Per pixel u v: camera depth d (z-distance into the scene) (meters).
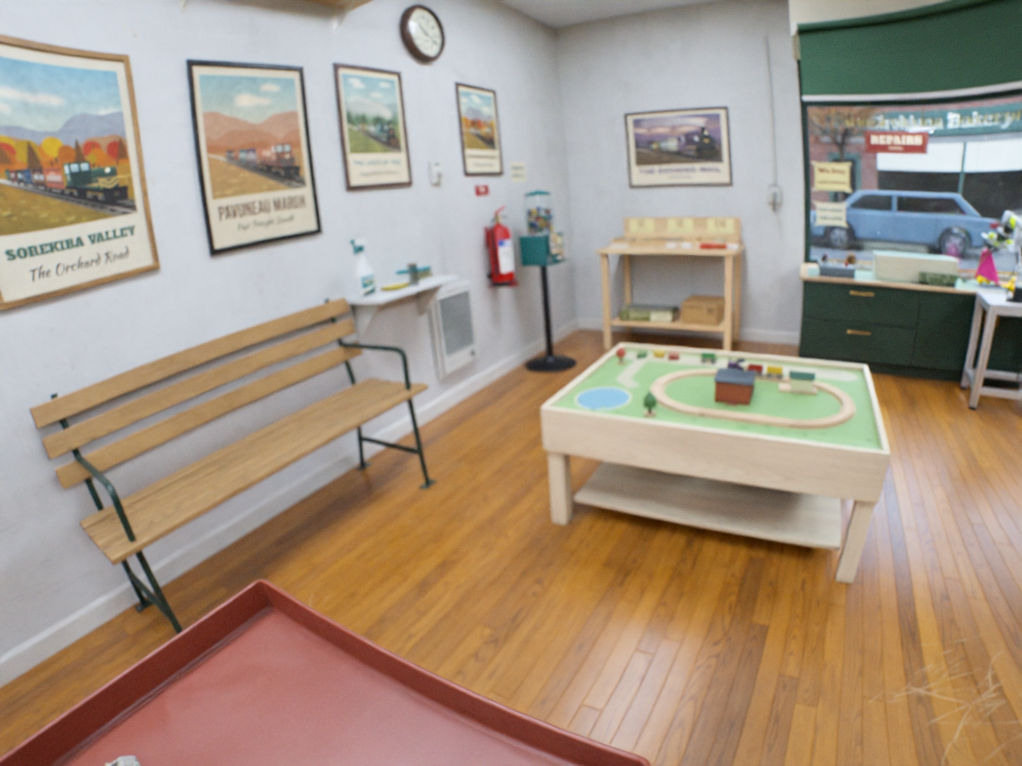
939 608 1.184
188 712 0.295
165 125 1.490
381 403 2.028
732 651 1.240
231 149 1.737
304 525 2.040
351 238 2.349
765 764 0.904
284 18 1.793
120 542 1.190
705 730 1.025
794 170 3.241
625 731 1.065
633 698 1.156
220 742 0.274
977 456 1.870
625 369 2.095
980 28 1.967
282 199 1.985
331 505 2.179
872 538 1.544
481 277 3.290
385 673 0.335
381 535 1.947
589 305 4.509
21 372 1.210
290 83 1.897
